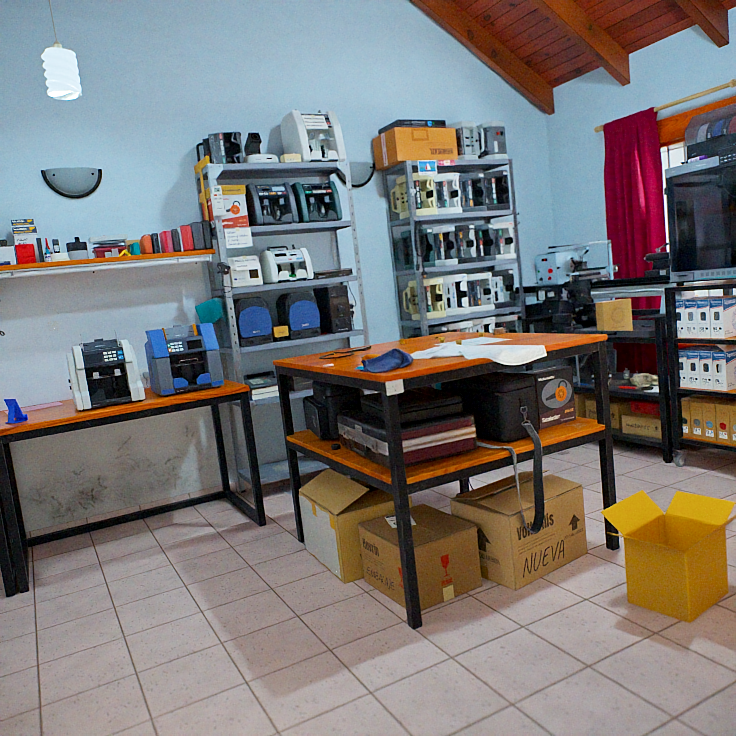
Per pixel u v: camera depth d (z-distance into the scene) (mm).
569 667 2024
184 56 3979
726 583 2337
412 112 4730
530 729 1772
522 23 4647
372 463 2537
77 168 3670
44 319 3692
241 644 2381
